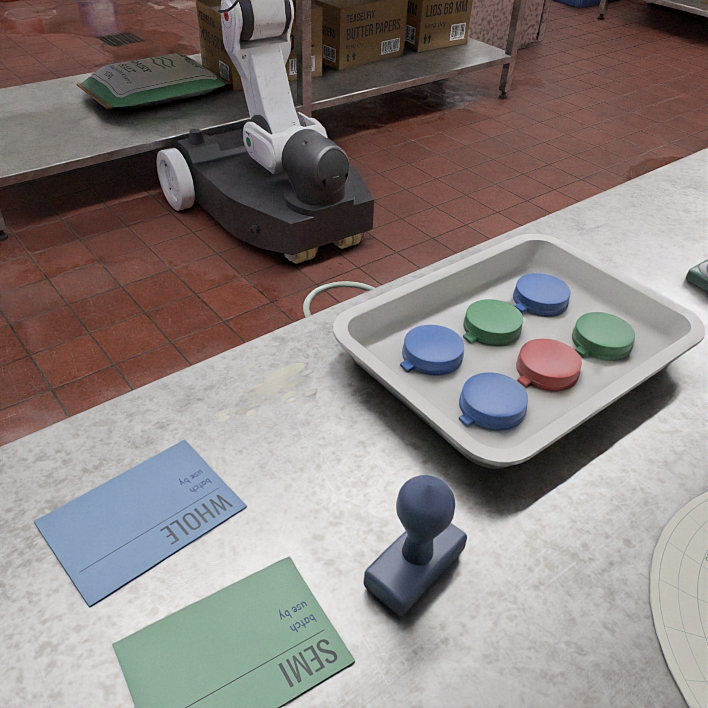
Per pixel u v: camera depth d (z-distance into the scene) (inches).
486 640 14.69
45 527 16.32
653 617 15.20
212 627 14.59
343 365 21.31
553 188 101.37
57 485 17.35
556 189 101.16
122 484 17.38
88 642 14.30
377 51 117.22
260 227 80.41
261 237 81.27
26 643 14.23
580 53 152.99
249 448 18.56
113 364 67.90
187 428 19.02
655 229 28.70
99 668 13.90
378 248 86.54
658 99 132.31
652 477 18.35
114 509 16.79
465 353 21.81
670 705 13.80
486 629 14.88
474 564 16.10
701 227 29.00
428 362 20.66
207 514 16.79
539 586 15.72
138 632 14.44
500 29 147.35
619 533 16.93
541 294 23.51
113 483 17.40
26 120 93.05
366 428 19.30
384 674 14.04
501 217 93.99
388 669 14.12
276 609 14.97
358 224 83.17
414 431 19.29
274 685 13.72
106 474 17.68
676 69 147.00
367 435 19.10
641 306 23.09
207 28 105.09
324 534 16.56
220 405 19.76
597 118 123.45
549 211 95.86
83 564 15.61
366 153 108.07
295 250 79.62
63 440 18.51
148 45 144.91
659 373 21.63
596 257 26.81
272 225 79.07
